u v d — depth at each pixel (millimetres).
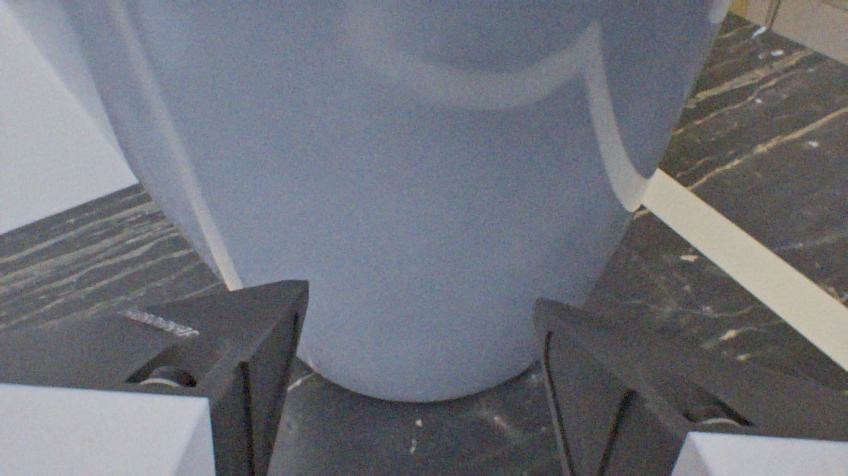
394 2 123
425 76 139
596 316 112
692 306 368
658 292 377
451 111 148
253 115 149
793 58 541
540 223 199
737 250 394
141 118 167
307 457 323
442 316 232
